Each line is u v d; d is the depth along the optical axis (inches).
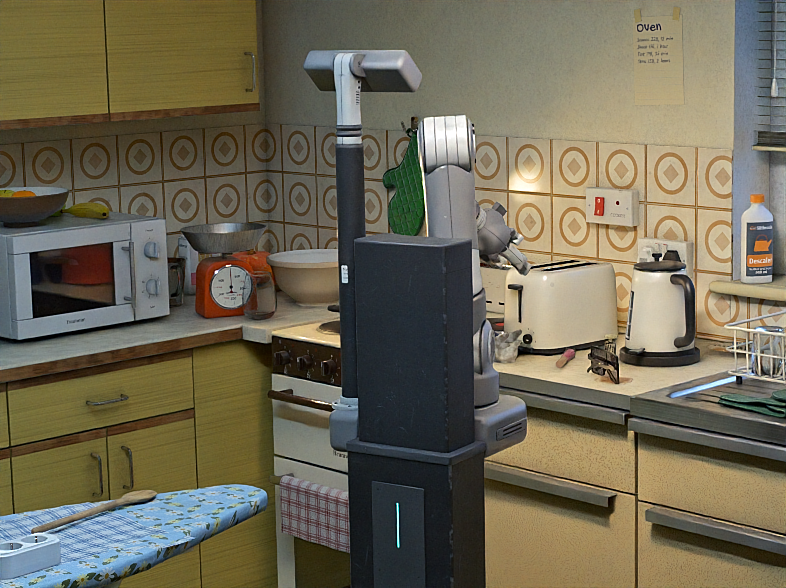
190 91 187.98
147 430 175.85
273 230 212.68
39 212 175.49
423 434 125.59
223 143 207.30
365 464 127.93
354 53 127.82
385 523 127.62
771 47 166.02
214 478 182.35
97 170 195.63
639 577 148.35
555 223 180.33
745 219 162.74
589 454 150.64
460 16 186.56
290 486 174.45
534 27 179.39
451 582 125.41
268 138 211.21
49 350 169.84
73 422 169.71
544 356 162.27
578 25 175.24
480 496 127.80
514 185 183.72
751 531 138.84
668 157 169.03
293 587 180.40
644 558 147.70
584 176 176.80
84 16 177.99
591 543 151.74
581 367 157.15
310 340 173.77
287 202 210.17
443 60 189.15
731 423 138.48
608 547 150.41
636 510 148.00
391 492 126.94
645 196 171.60
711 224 166.40
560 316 162.33
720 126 164.57
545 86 179.31
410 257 124.02
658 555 146.58
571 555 153.58
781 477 136.78
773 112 166.75
